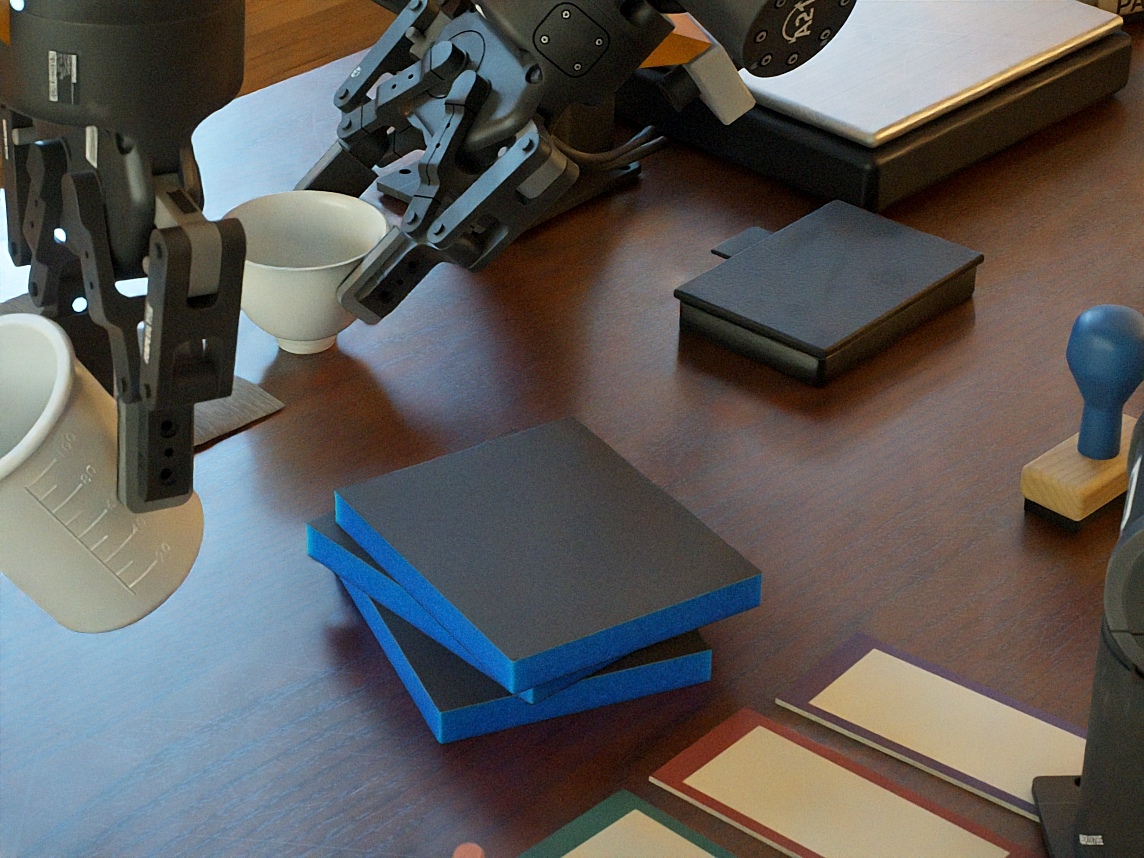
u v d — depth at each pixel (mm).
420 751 946
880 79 1305
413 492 1007
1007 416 1133
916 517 1070
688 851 901
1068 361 1052
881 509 1075
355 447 1109
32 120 899
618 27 1114
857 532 1061
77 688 974
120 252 838
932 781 935
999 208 1289
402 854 901
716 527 1063
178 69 811
